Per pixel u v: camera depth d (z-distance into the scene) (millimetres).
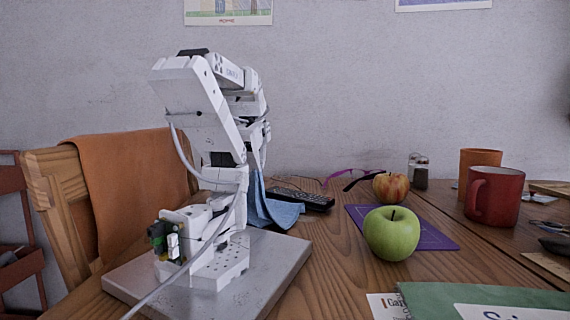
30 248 875
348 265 315
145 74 795
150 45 779
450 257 330
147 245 364
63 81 817
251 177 461
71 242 288
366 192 613
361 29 731
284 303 252
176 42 772
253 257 303
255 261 294
